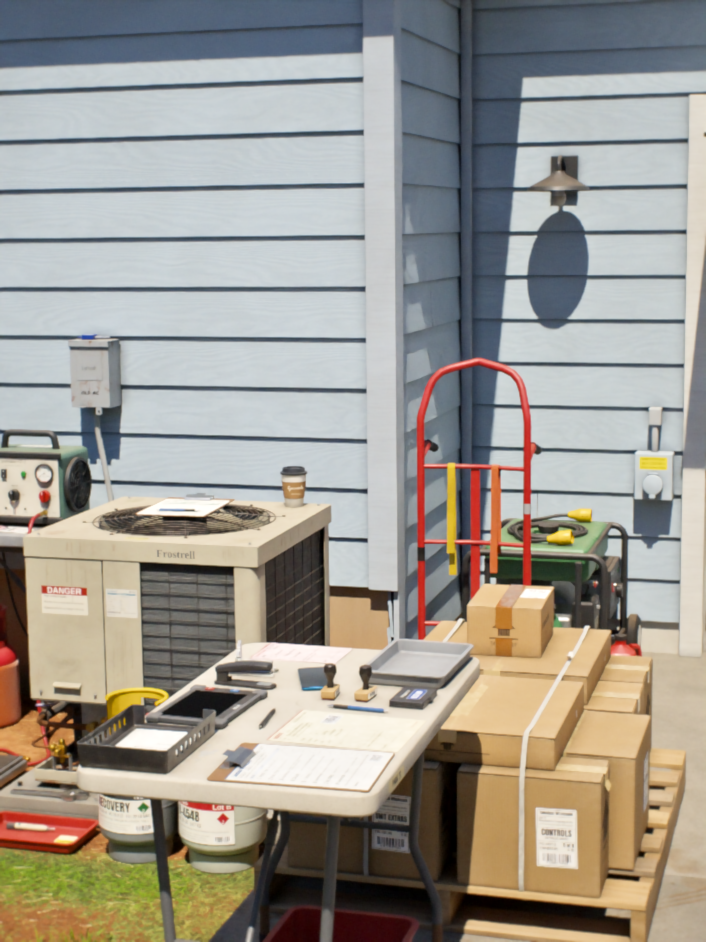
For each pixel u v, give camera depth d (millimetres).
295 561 5115
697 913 4235
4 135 5975
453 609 6804
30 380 6089
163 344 5929
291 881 4473
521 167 6646
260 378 5836
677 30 6399
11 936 4154
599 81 6509
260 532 4933
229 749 3209
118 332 5962
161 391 5958
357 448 5781
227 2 5673
